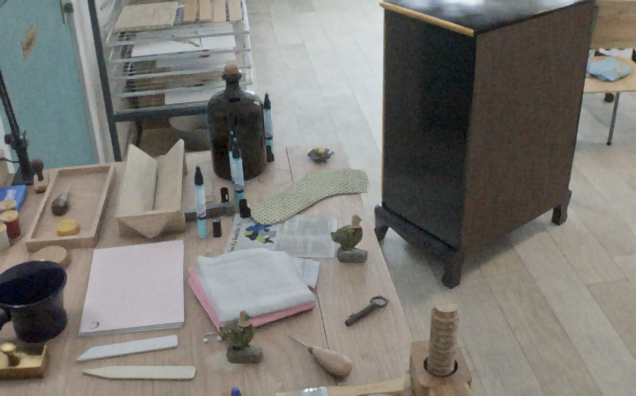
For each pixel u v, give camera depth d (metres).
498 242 2.685
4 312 0.995
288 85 4.043
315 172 1.400
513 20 2.093
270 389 0.923
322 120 3.636
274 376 0.943
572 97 2.459
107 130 2.827
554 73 2.333
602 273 2.497
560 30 2.260
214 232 1.220
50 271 1.038
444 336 0.540
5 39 1.604
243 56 3.429
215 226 1.213
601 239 2.675
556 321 2.295
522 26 2.130
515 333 2.256
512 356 2.169
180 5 3.170
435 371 0.560
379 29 4.838
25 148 1.401
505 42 2.110
